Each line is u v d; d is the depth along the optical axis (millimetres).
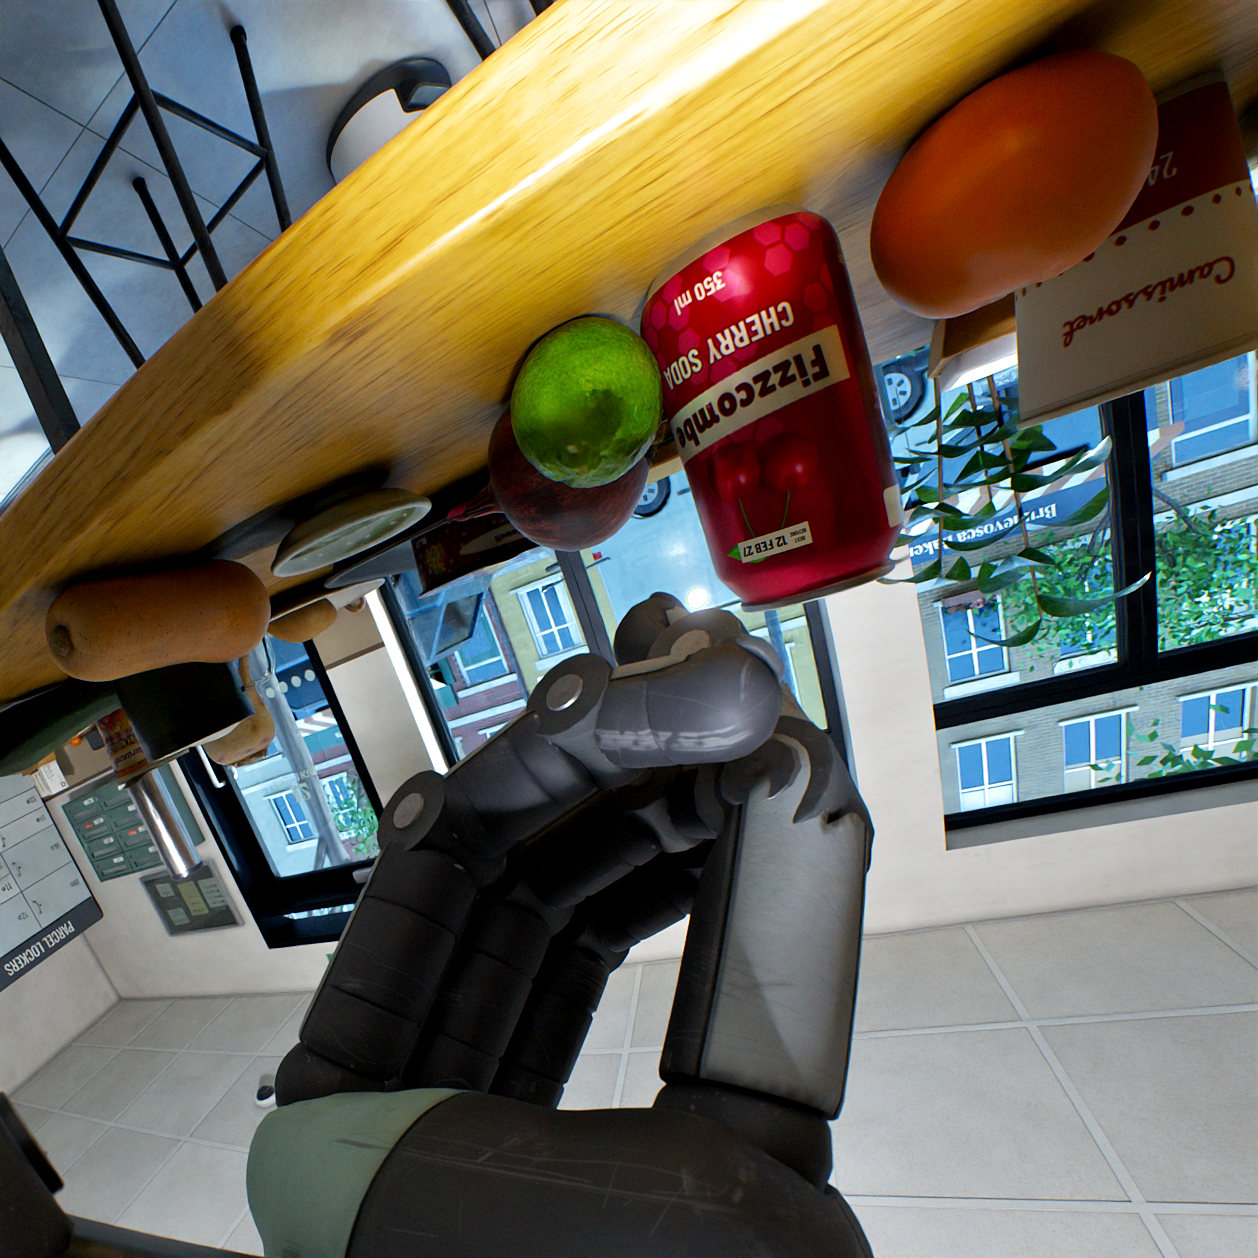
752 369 159
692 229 147
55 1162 2856
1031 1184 1077
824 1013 66
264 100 862
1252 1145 907
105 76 723
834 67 95
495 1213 60
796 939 69
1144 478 1232
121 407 182
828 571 177
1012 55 101
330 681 2616
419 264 129
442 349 179
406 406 220
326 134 980
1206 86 124
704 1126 62
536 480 241
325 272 138
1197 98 125
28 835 3773
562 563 2110
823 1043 65
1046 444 1152
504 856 112
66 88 717
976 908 1780
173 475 199
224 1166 2390
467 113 109
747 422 168
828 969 67
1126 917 1500
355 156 979
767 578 189
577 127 102
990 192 112
